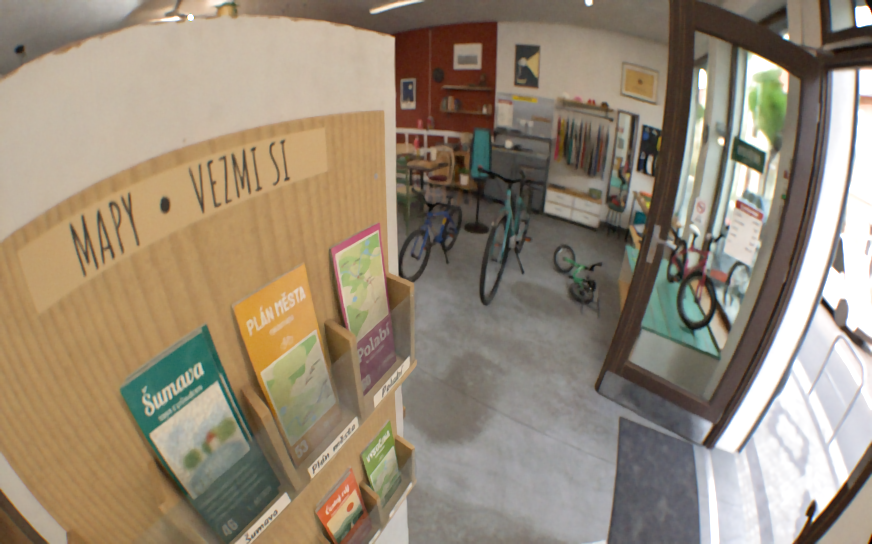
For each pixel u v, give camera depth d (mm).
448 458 1484
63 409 98
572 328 2364
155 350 185
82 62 83
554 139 4612
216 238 227
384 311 470
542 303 2689
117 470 144
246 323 266
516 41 4339
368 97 370
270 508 268
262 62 229
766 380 818
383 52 368
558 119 4050
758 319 814
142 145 152
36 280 77
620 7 2410
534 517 1164
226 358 258
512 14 3886
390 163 447
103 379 138
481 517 1201
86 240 117
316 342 355
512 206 2657
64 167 93
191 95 179
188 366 207
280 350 308
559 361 2052
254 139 238
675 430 1333
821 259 433
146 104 145
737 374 952
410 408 1769
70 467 96
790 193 543
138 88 135
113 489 137
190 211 198
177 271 197
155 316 183
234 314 258
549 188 4581
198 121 193
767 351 782
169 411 189
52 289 92
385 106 403
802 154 427
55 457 83
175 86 163
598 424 1554
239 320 259
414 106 6057
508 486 1323
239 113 226
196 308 220
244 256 258
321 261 354
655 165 3555
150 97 147
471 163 4023
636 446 1356
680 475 1098
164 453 181
